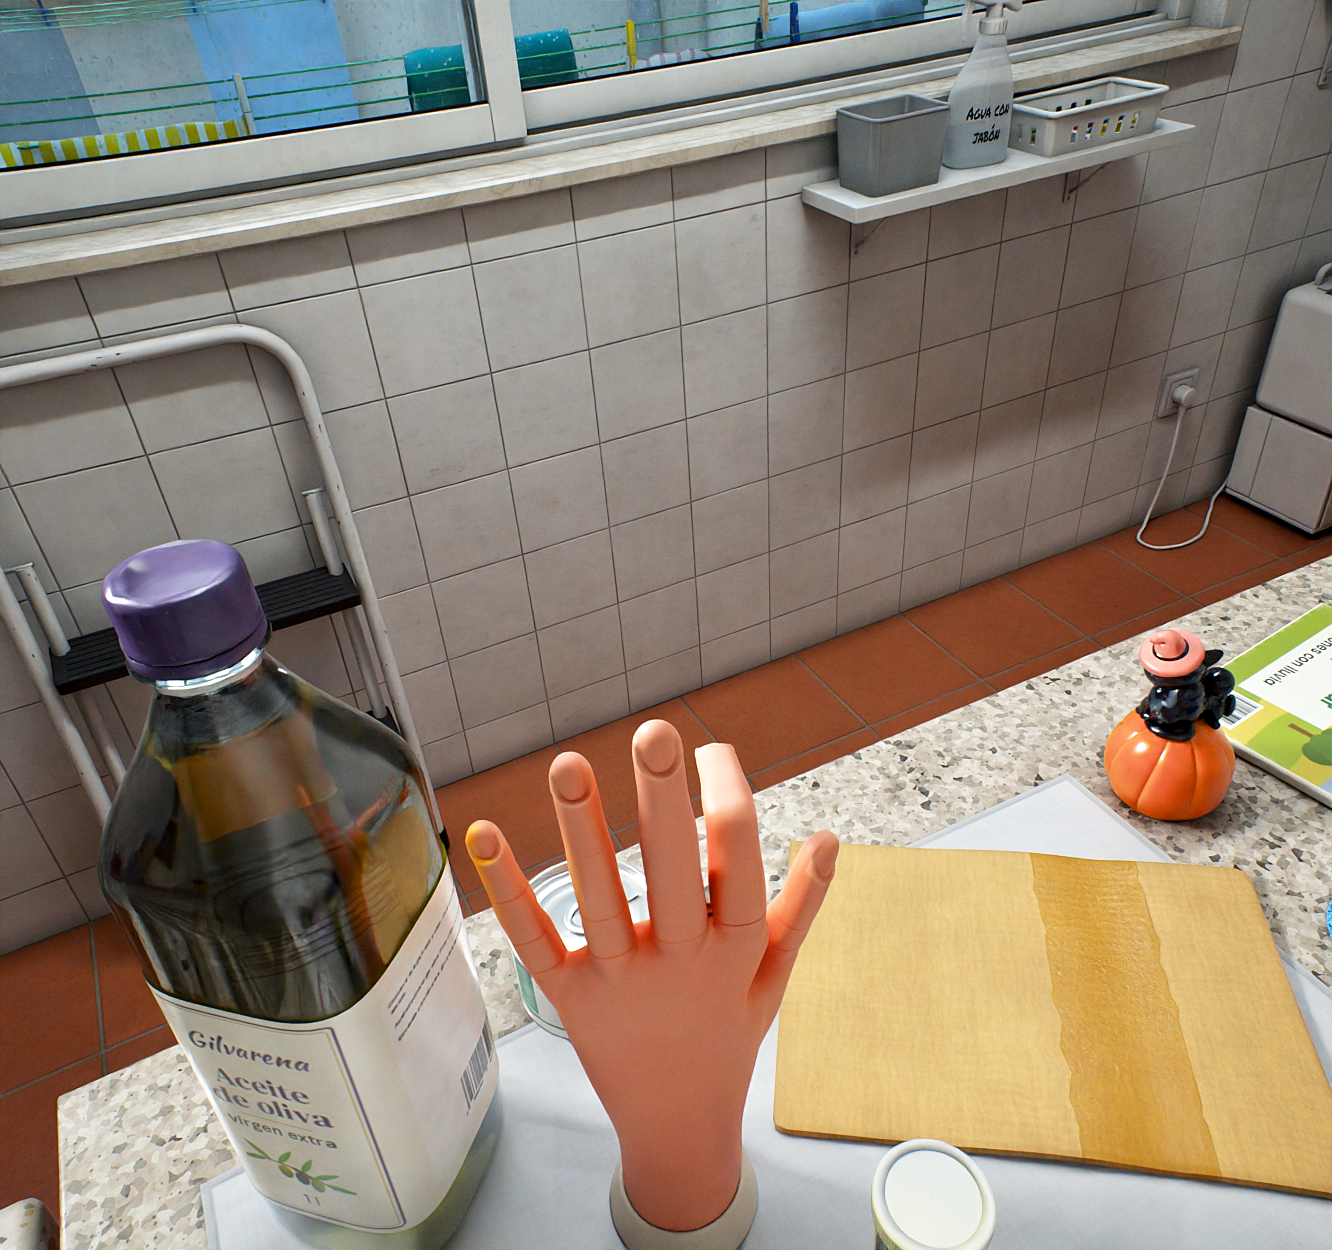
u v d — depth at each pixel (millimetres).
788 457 1894
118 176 1312
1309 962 491
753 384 1784
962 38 1573
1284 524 2411
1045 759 599
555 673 1897
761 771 1892
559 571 1792
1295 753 583
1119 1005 473
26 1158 1428
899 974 490
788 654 2145
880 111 1612
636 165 1495
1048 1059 453
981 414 2057
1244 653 650
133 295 1317
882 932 508
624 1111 369
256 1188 396
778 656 2135
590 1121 449
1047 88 1763
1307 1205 412
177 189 1344
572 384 1634
